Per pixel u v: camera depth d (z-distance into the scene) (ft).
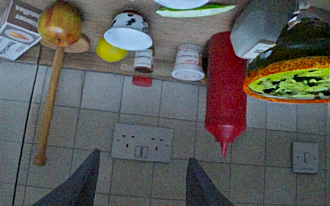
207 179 0.335
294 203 2.073
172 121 2.073
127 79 2.093
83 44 1.826
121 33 1.507
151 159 1.962
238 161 2.081
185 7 1.043
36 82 1.987
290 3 1.127
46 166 1.874
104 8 1.406
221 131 1.429
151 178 1.961
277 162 2.125
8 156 1.847
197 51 1.745
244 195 2.031
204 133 2.089
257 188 2.056
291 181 2.108
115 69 2.069
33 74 1.995
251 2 1.159
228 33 1.517
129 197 1.911
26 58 1.991
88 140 1.955
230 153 2.085
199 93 2.152
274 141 2.159
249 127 2.153
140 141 1.978
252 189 2.049
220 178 2.033
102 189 1.896
